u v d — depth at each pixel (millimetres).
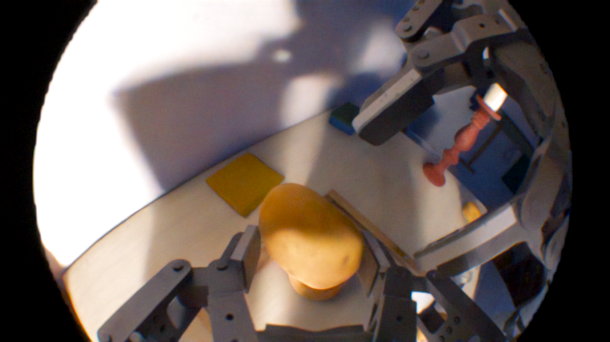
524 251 1188
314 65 347
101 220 182
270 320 197
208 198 283
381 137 88
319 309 217
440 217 352
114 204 195
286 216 92
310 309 215
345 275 90
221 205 281
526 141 1011
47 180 72
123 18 79
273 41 242
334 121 449
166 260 209
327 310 217
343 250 89
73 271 123
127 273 177
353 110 468
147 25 108
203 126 259
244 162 327
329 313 215
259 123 352
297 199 95
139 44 116
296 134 414
